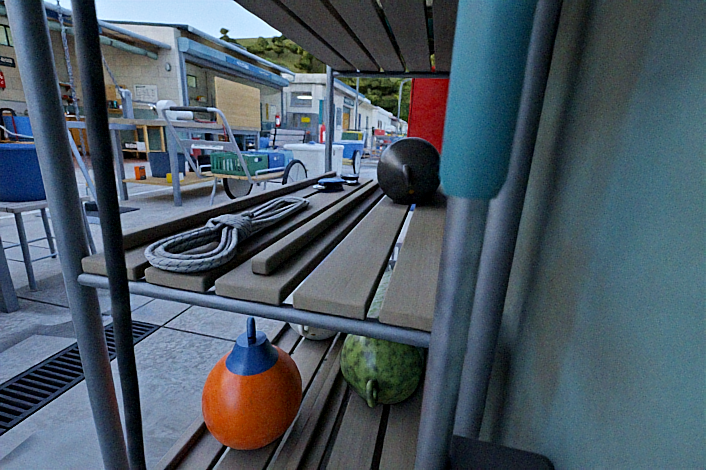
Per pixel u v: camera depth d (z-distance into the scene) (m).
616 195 0.191
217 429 0.587
